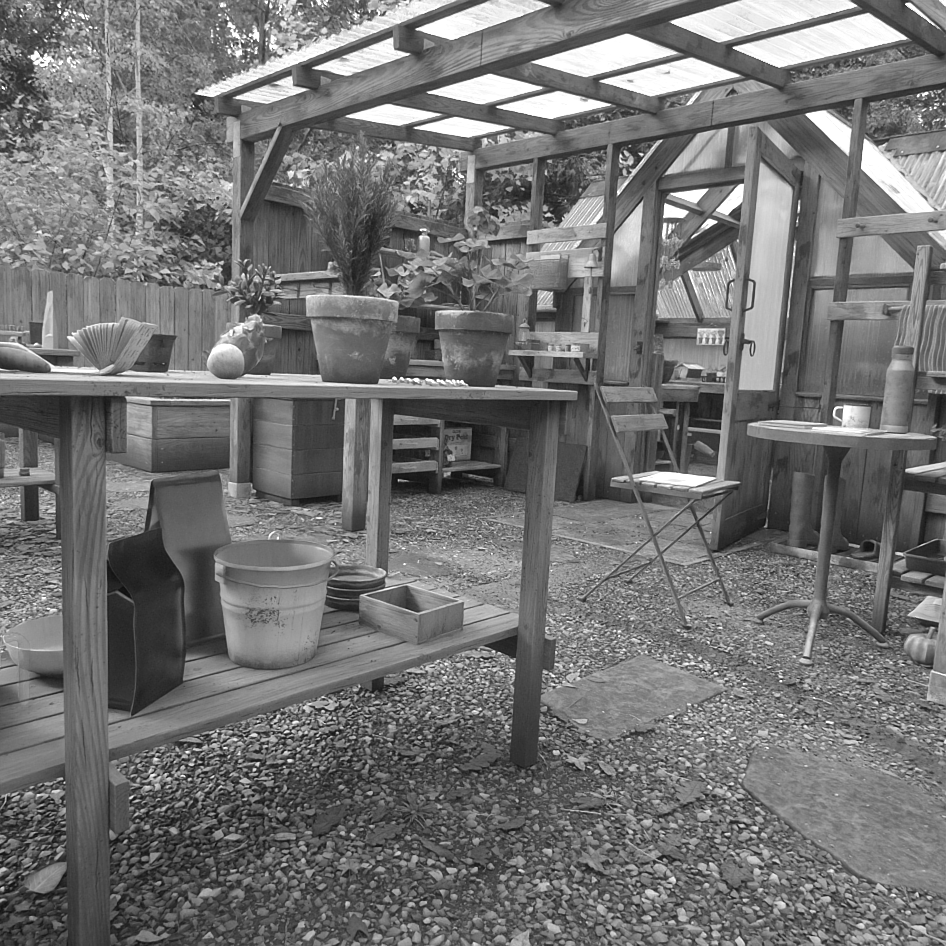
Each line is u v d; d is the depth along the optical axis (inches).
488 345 60.23
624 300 204.95
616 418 110.98
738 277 146.08
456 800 61.55
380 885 51.06
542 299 264.15
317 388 45.97
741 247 145.35
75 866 40.71
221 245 762.30
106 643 39.93
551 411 62.99
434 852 54.64
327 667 55.49
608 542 157.11
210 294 324.00
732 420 150.56
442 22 133.52
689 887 52.74
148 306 306.69
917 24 132.53
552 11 114.66
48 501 170.79
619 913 49.80
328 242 52.35
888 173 190.37
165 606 48.53
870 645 103.17
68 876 41.55
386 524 79.06
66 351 131.85
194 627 58.21
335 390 46.89
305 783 62.92
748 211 144.15
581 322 214.71
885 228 152.17
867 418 102.96
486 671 87.71
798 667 94.33
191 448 223.38
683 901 51.27
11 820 55.72
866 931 48.94
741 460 160.02
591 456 204.48
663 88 181.64
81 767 39.83
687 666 92.54
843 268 158.65
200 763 65.02
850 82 155.63
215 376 52.83
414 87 136.11
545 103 193.31
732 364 147.96
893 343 161.57
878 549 149.40
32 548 130.63
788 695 85.16
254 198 174.11
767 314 163.85
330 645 59.78
